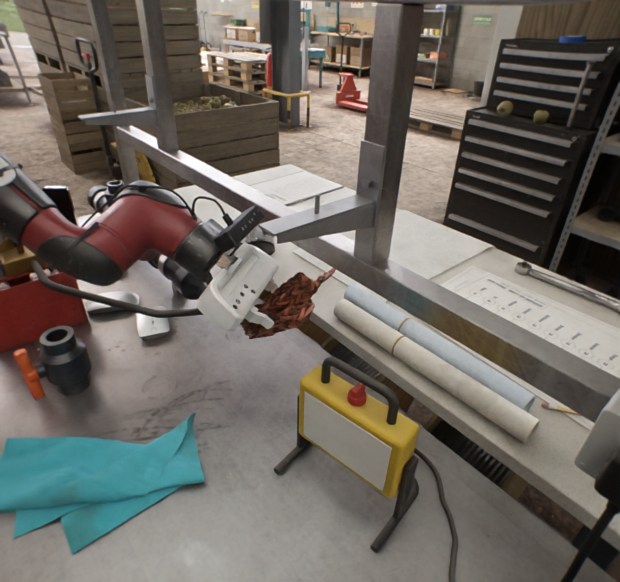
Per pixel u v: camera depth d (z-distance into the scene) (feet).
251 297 2.327
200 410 2.422
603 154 7.802
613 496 1.265
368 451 1.756
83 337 2.912
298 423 2.095
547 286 3.487
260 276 2.497
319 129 19.953
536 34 8.365
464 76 30.342
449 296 1.892
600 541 2.046
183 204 2.341
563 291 3.431
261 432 2.309
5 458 2.122
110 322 3.055
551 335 2.947
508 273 3.642
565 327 3.026
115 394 2.502
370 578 1.727
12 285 2.911
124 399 2.473
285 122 20.616
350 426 1.767
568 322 3.076
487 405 2.280
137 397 2.488
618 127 7.680
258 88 23.136
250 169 12.445
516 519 1.964
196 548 1.805
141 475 2.009
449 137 19.260
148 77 3.278
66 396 2.476
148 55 3.188
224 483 2.059
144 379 2.608
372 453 1.744
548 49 7.324
